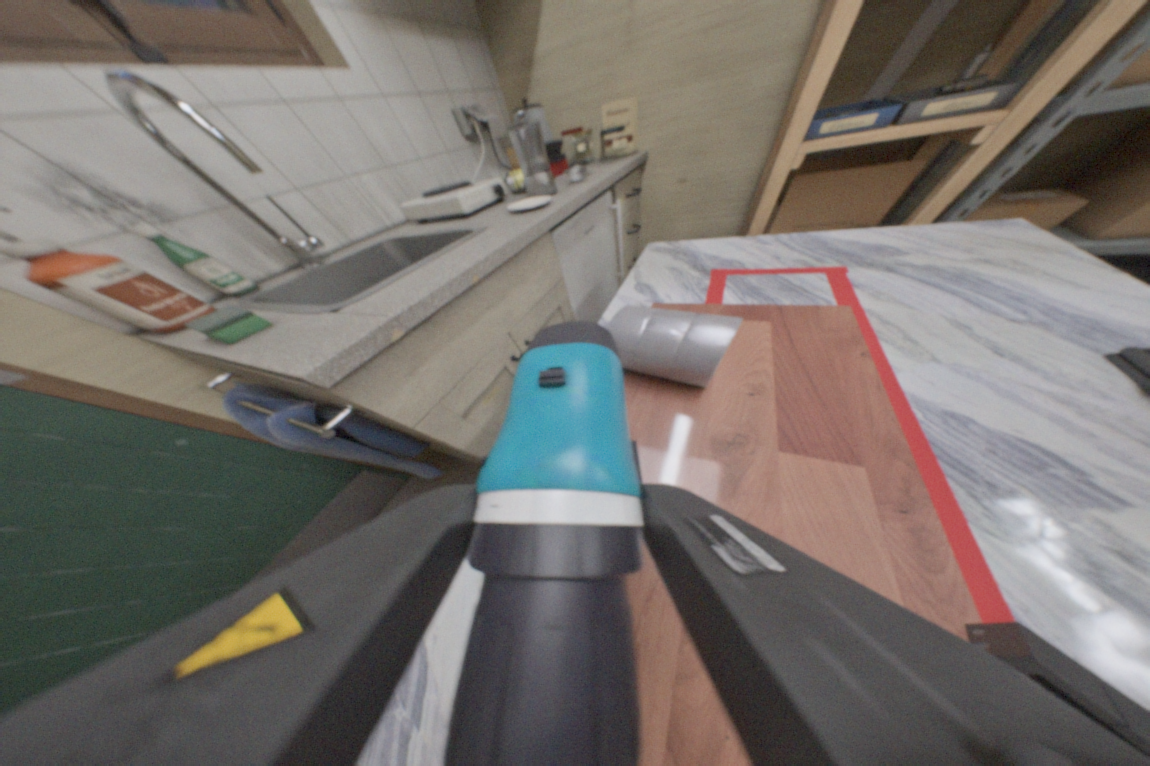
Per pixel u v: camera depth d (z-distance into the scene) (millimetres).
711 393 347
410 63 734
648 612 209
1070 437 243
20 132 361
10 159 360
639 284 600
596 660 54
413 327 379
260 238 575
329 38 597
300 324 366
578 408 95
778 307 448
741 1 705
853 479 248
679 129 960
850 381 323
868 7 661
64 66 374
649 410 346
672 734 167
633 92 913
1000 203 761
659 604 211
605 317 528
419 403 421
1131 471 219
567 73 920
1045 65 514
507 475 77
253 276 580
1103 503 208
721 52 786
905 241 528
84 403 457
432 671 209
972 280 414
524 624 57
